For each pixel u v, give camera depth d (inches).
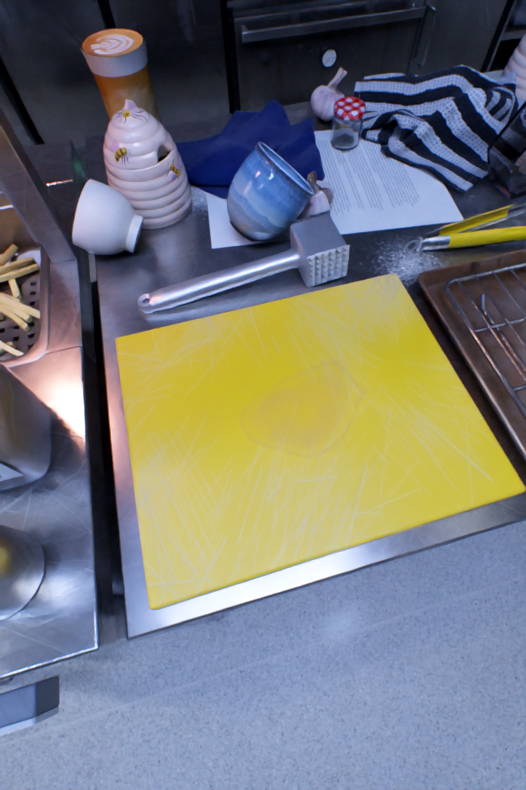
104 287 18.99
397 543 13.31
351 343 16.26
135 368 15.85
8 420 12.49
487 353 15.90
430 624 42.54
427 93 24.97
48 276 19.30
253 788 36.57
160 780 36.93
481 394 15.93
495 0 64.21
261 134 23.51
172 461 13.98
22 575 11.91
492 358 15.78
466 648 41.46
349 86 69.51
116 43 18.80
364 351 16.07
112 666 41.20
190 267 19.53
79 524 13.77
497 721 38.59
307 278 18.18
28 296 23.03
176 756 37.73
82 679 40.71
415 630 42.30
